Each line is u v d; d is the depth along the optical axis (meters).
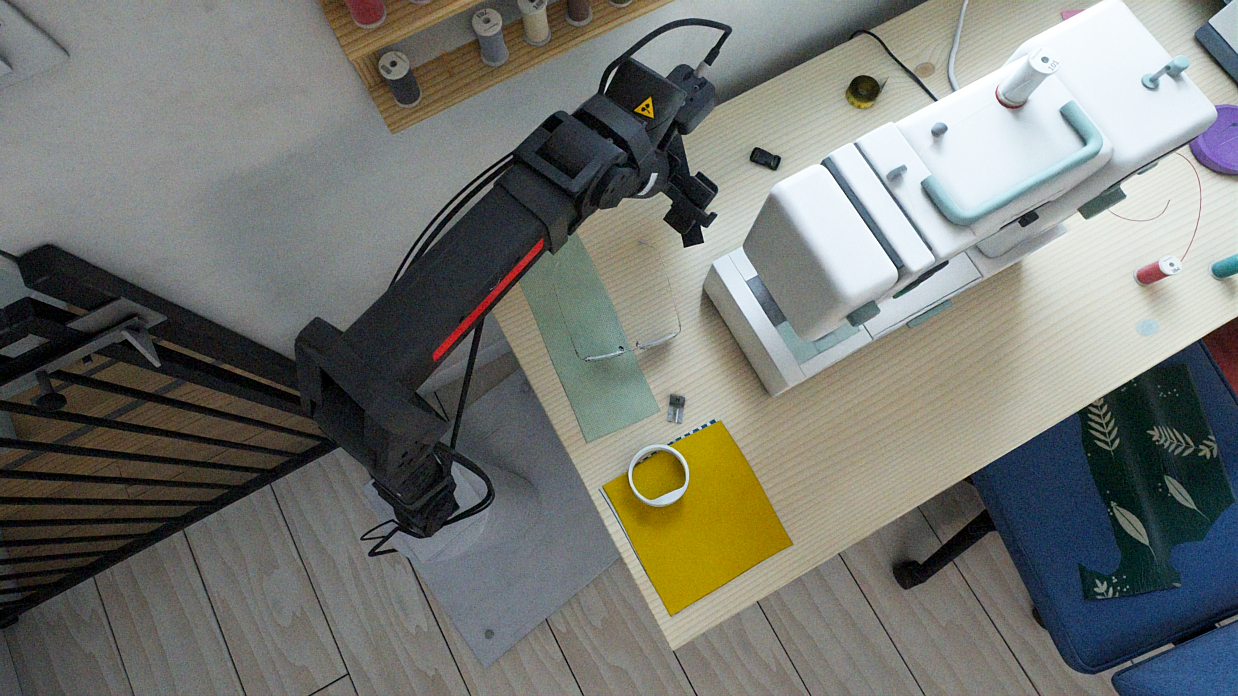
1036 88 0.571
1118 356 0.824
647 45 0.775
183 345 0.787
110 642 1.443
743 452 0.802
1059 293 0.845
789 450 0.802
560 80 0.751
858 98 0.897
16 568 1.482
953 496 1.495
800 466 0.797
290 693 1.414
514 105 0.750
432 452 0.600
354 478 1.521
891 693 1.400
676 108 0.547
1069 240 0.862
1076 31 0.584
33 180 0.525
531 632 1.438
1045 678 1.403
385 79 0.561
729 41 0.856
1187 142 0.575
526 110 0.770
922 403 0.813
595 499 0.791
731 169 0.892
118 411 1.563
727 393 0.819
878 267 0.534
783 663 1.417
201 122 0.556
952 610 1.437
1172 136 0.560
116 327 0.674
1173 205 0.872
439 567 1.460
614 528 0.782
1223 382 1.097
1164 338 0.829
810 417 0.811
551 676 1.416
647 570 0.770
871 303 0.559
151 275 0.699
